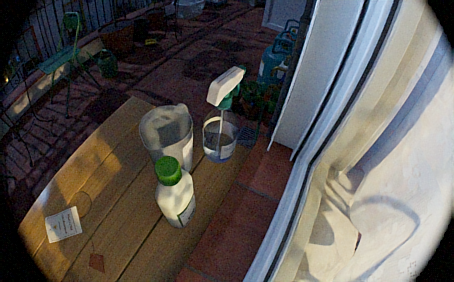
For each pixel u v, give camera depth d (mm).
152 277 329
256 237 357
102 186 443
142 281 318
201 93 1734
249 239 354
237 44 2397
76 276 281
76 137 1307
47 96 1568
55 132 1304
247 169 454
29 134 1240
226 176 507
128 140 543
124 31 1809
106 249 346
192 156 490
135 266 337
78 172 453
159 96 1668
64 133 1313
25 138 1204
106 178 459
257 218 383
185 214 361
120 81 1768
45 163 1111
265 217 385
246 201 405
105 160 492
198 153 542
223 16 3077
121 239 370
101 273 306
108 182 453
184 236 400
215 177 502
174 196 300
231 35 2565
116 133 553
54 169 1101
